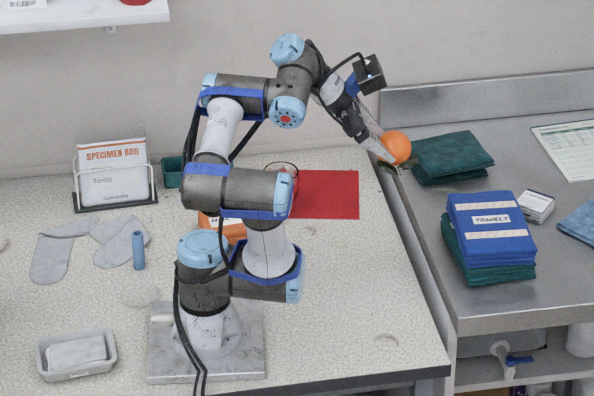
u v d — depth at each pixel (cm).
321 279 279.1
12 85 296.4
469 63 314.5
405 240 300.9
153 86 302.6
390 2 303.1
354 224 294.2
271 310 271.2
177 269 255.5
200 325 255.0
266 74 306.3
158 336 262.3
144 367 258.0
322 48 305.6
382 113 314.9
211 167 233.4
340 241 289.3
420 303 273.3
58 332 265.8
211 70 303.3
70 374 254.2
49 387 253.7
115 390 253.0
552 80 318.9
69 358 256.6
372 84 255.3
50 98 299.5
